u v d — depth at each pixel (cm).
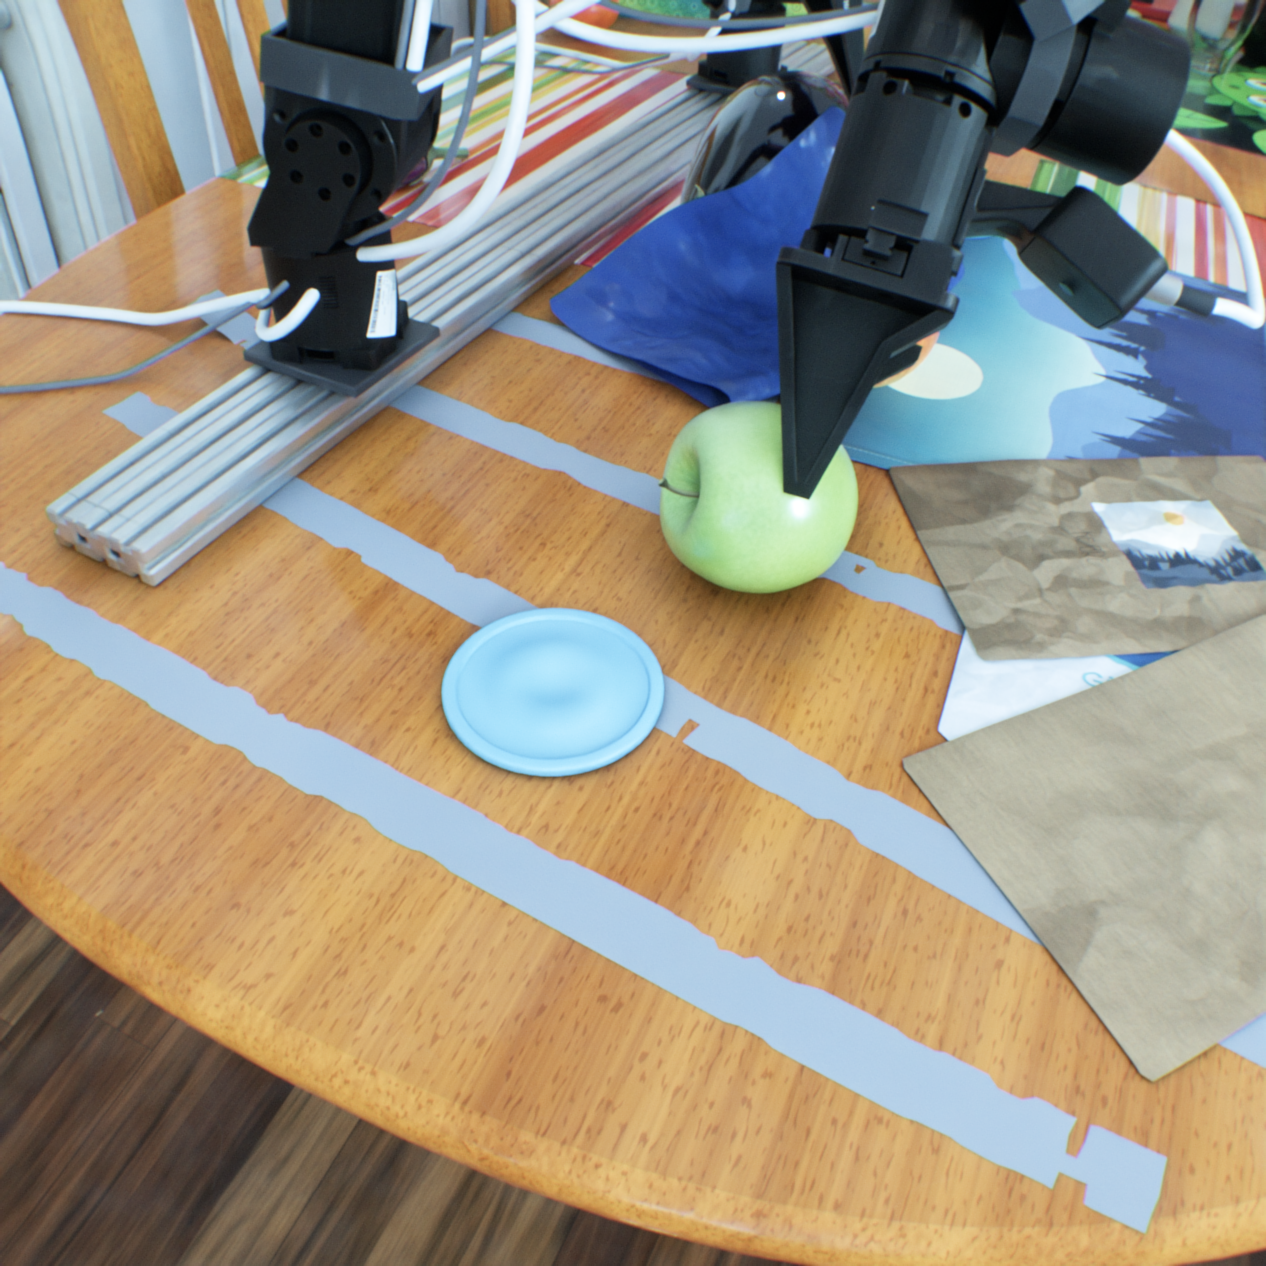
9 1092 99.2
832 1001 31.5
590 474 49.7
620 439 51.9
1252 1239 27.3
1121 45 36.1
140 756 36.9
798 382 37.5
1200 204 78.4
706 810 36.3
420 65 39.7
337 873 33.9
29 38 123.0
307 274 47.0
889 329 36.4
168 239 66.2
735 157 58.7
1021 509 48.5
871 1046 30.6
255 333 57.8
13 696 38.6
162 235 66.6
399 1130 29.3
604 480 49.5
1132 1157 28.3
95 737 37.4
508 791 36.5
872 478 50.4
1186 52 36.5
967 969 32.5
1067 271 38.6
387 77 39.7
